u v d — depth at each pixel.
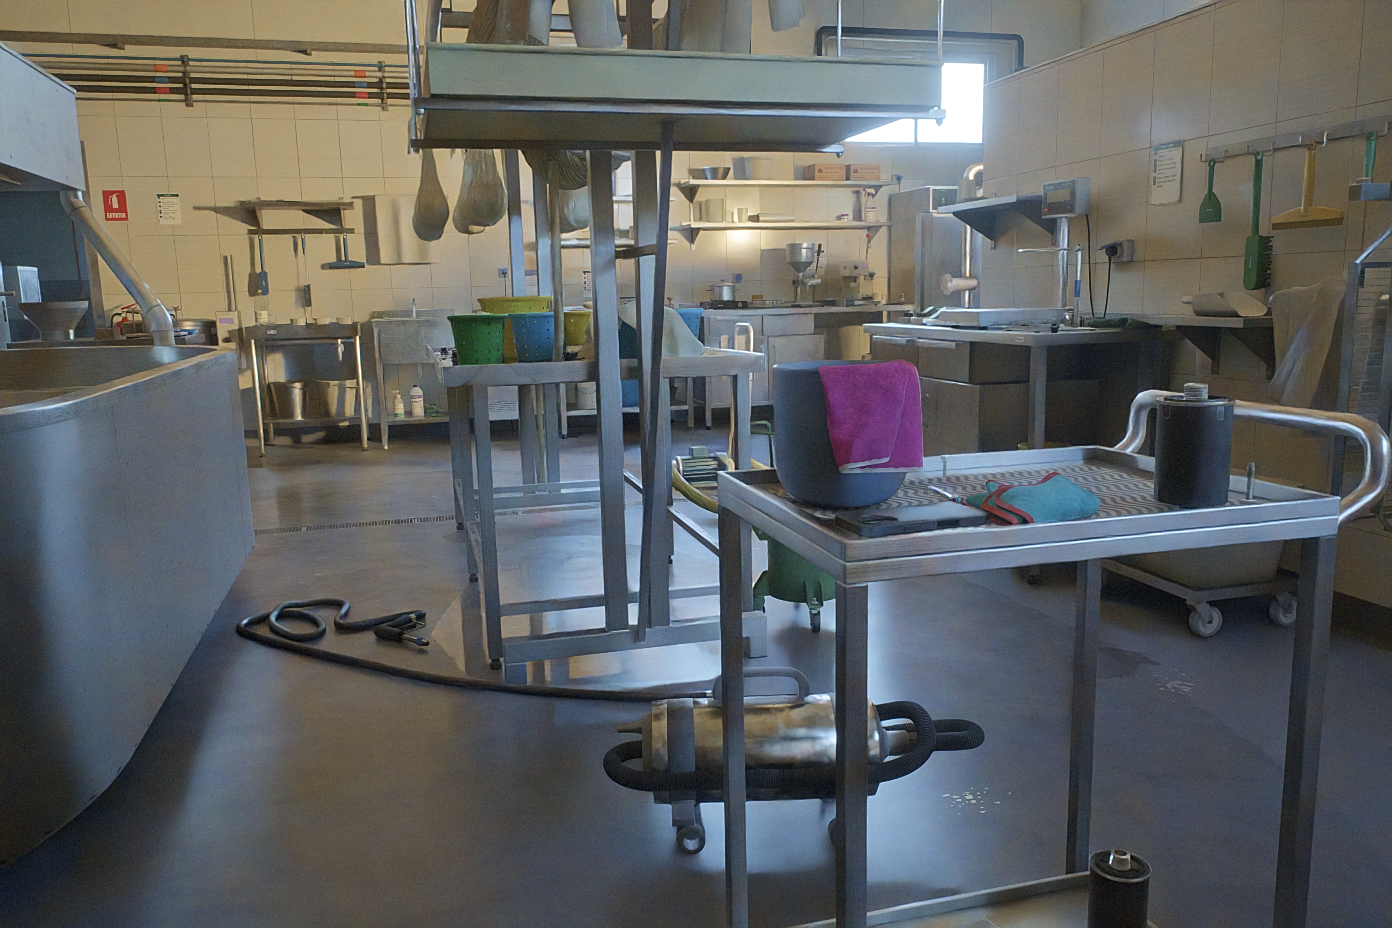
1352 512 1.138
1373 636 3.067
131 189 7.362
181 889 1.936
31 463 1.820
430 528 4.899
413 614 3.485
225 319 7.126
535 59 1.934
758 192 8.545
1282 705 2.645
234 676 3.028
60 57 7.080
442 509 5.330
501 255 8.092
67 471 1.930
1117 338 3.651
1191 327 3.539
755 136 2.532
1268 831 2.046
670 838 2.074
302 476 6.427
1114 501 1.227
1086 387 4.111
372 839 2.098
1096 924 1.441
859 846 1.040
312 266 7.750
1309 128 3.162
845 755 1.020
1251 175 3.388
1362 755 2.360
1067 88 4.272
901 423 1.184
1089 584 1.535
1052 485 1.157
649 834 2.091
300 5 7.458
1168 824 2.082
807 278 8.319
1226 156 3.473
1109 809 2.146
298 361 7.828
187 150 7.415
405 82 7.718
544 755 2.461
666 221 2.379
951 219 6.204
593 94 1.971
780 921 1.794
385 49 7.545
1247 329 3.312
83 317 10.600
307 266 7.741
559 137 2.472
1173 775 2.286
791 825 2.113
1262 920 1.764
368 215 7.796
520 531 4.792
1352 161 3.028
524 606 3.021
